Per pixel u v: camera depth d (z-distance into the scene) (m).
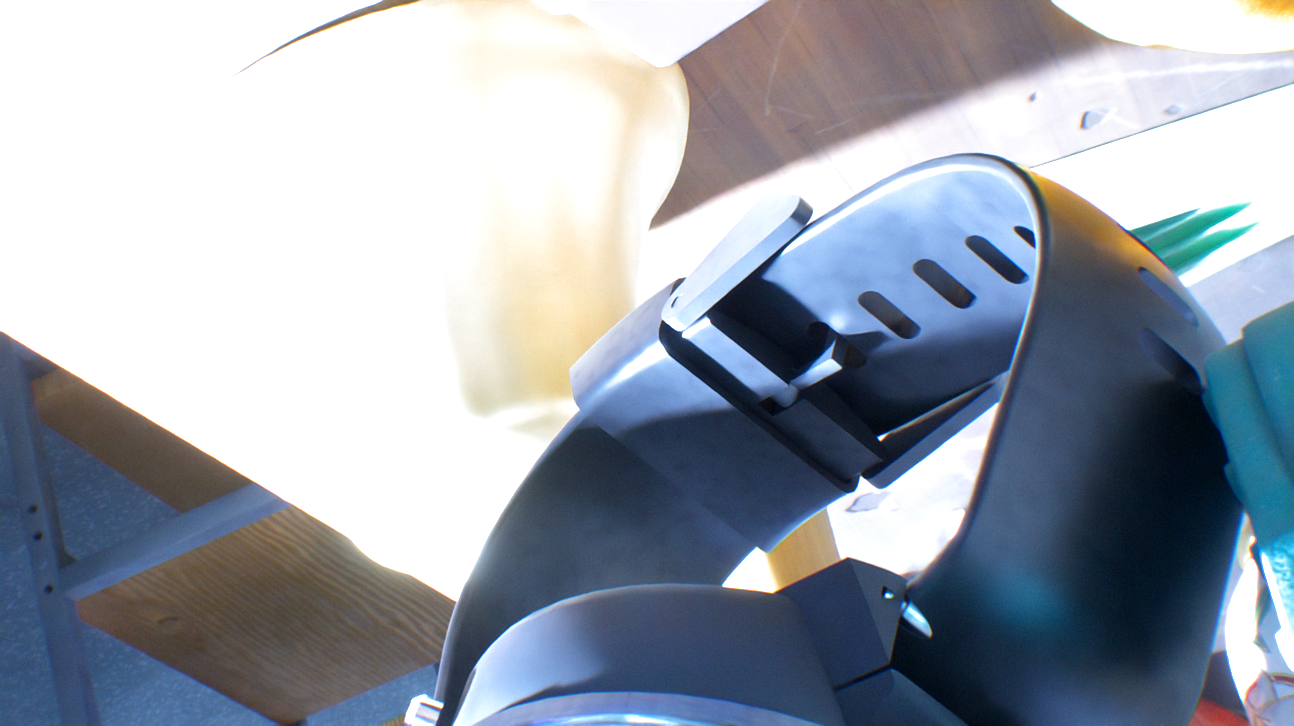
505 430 0.299
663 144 0.336
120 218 0.331
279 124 0.308
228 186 0.314
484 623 0.208
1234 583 0.619
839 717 0.149
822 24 0.340
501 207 0.309
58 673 1.900
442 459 0.300
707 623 0.154
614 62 0.320
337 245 0.309
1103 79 0.377
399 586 2.112
